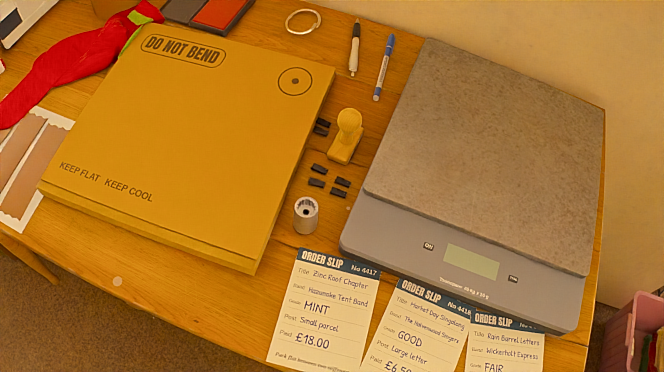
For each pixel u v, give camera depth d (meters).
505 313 0.570
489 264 0.582
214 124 0.657
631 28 0.648
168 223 0.579
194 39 0.733
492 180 0.629
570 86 0.797
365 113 0.718
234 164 0.629
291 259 0.597
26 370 1.132
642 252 1.113
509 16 0.731
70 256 0.564
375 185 0.607
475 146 0.653
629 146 0.851
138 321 1.258
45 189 0.581
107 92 0.668
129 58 0.703
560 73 0.784
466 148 0.650
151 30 0.736
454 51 0.741
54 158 0.605
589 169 0.656
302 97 0.694
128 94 0.669
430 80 0.704
